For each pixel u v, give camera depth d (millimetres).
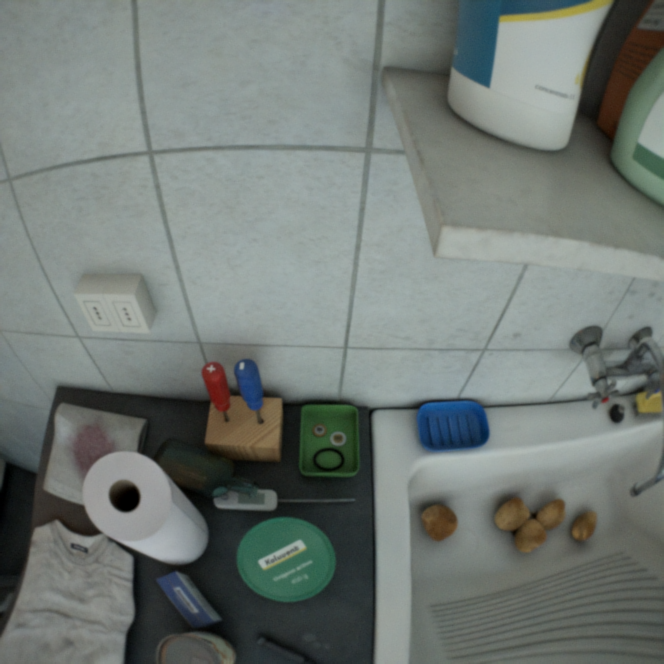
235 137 362
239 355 625
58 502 573
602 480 862
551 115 196
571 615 509
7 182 370
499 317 553
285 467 661
